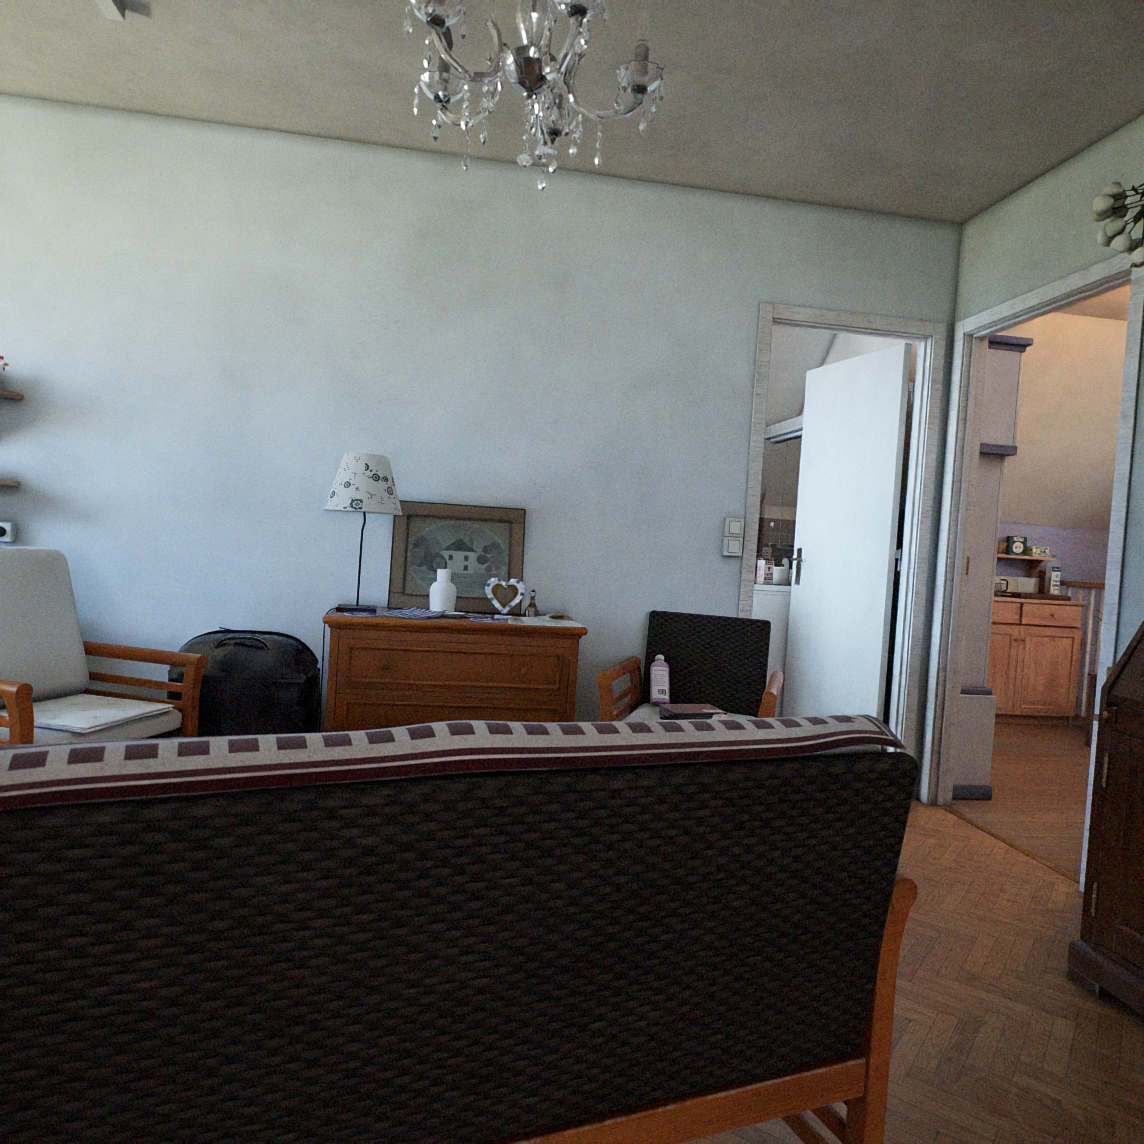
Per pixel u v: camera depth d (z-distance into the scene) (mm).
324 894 782
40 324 2982
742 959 1008
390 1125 866
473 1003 872
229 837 736
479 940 858
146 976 734
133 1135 761
